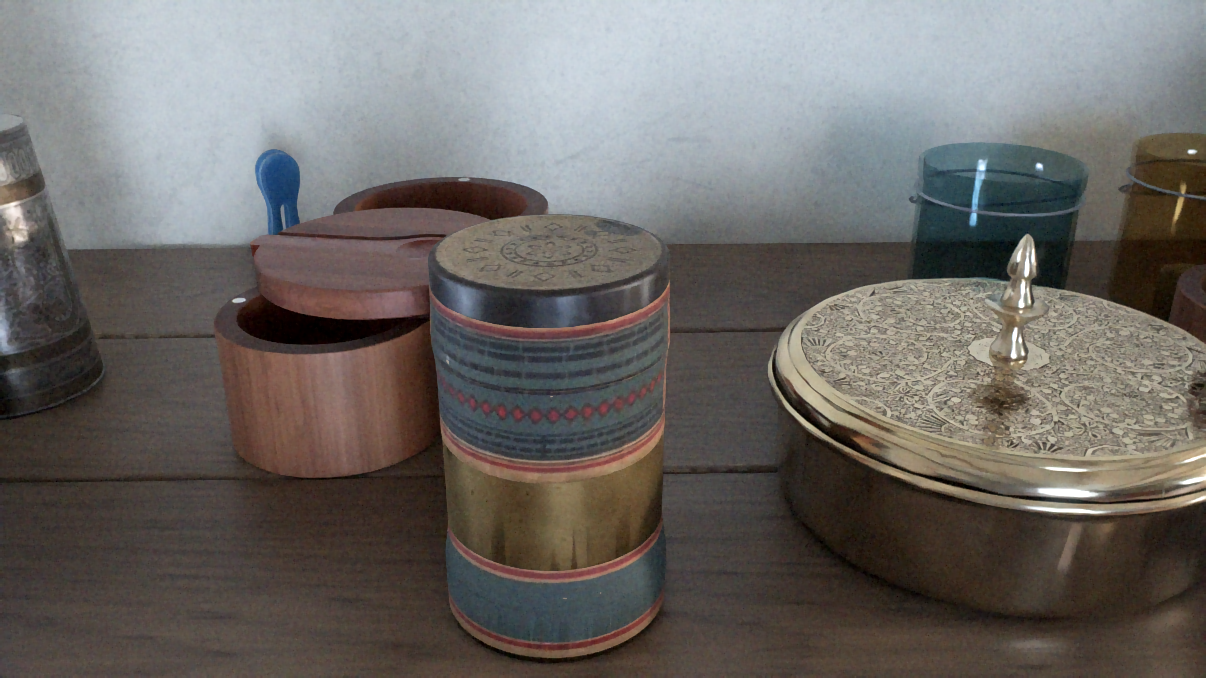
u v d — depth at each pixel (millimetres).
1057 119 745
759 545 426
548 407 325
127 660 365
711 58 722
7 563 416
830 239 777
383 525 439
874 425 381
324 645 372
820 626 381
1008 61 728
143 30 706
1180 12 717
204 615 387
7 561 417
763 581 405
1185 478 356
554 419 327
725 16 711
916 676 358
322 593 399
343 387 456
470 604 367
